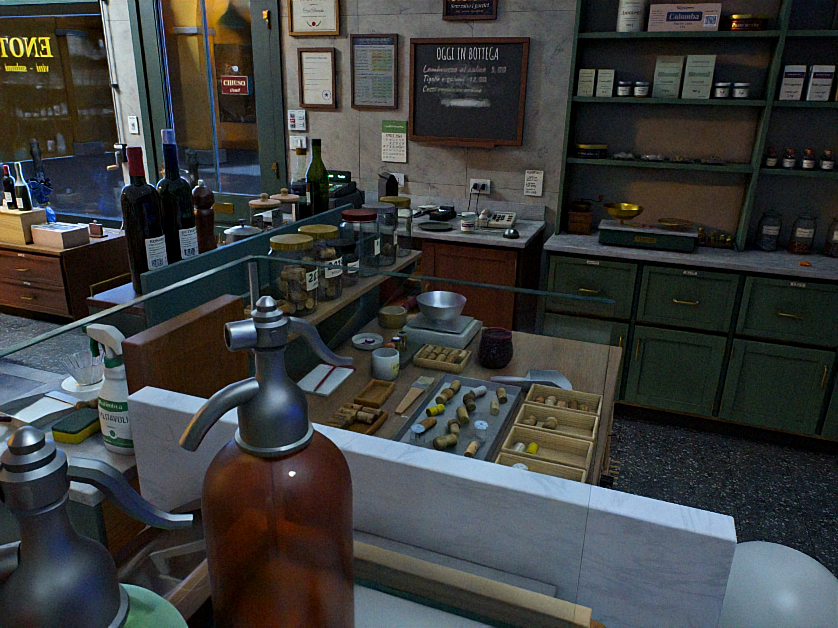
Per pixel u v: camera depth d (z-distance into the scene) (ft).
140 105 14.289
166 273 4.164
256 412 1.312
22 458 0.807
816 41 9.483
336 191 11.782
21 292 14.650
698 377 10.118
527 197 11.819
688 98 9.697
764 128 9.412
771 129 10.037
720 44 9.934
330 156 13.027
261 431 1.318
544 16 10.765
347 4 11.928
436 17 11.413
